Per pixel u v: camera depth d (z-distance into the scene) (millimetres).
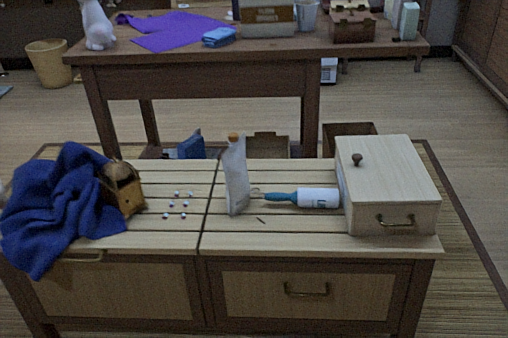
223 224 1025
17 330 1315
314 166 1210
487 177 1832
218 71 1236
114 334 1286
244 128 2319
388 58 3067
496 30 2338
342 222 1007
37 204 1054
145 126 1830
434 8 2859
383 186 944
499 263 1432
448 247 1505
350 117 2357
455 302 1312
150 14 1534
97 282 1065
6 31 3173
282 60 1203
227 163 961
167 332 1281
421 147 2062
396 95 2558
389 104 2464
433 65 2921
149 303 1098
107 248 982
